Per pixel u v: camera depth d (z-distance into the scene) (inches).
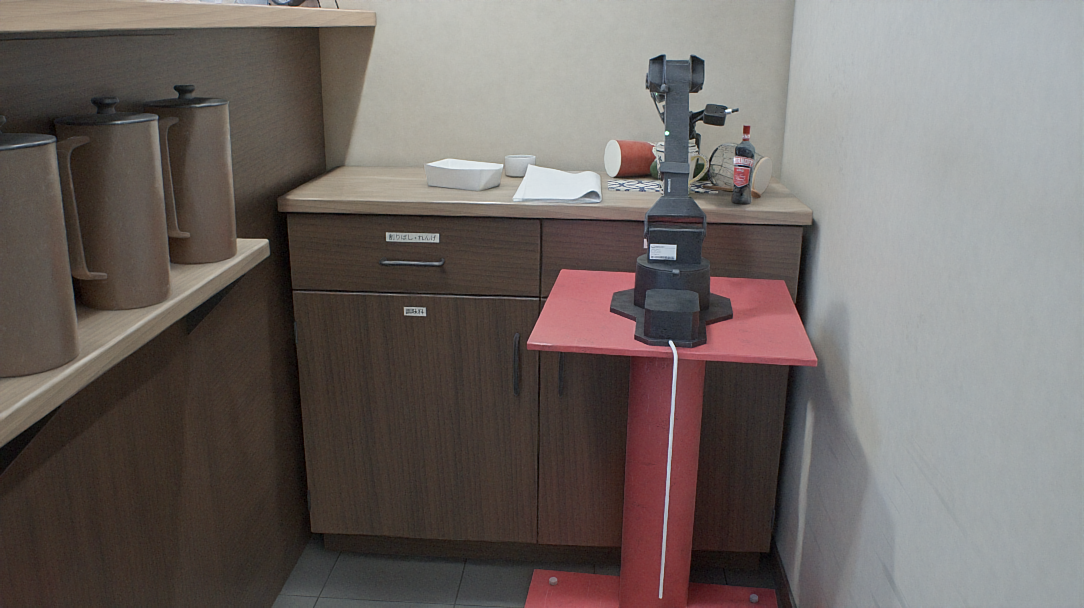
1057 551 32.00
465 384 74.74
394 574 79.76
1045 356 33.52
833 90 65.94
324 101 84.85
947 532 42.28
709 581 79.41
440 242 71.23
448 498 78.06
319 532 79.88
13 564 39.30
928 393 45.48
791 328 56.52
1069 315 31.85
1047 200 33.69
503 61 82.83
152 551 52.53
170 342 54.33
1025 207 35.48
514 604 75.90
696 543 78.01
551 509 77.80
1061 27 32.76
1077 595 30.47
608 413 74.79
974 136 40.61
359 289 72.79
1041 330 33.90
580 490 77.09
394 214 71.20
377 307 73.16
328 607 74.97
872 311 55.28
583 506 77.53
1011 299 36.52
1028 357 34.88
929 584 44.23
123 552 49.13
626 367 73.48
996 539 37.03
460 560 82.08
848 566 58.34
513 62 82.81
